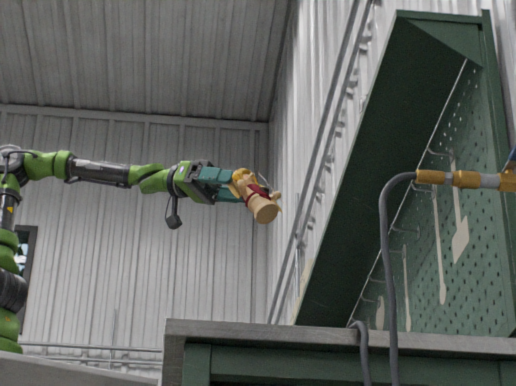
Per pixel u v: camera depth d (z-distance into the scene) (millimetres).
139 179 2021
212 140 7253
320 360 1599
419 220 2348
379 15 3259
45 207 6833
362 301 3005
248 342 1584
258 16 6348
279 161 6406
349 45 3866
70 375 1632
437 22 1960
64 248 6687
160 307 6535
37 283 6533
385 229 1537
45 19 6422
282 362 1591
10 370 1617
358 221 2674
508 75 1850
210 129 7301
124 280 6609
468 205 1952
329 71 4378
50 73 6908
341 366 1597
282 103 6544
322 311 3196
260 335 1578
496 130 1834
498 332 1719
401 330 2467
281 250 5979
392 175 2467
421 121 2262
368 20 3486
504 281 1706
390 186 1586
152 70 6865
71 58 6736
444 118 2180
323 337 1587
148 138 7193
